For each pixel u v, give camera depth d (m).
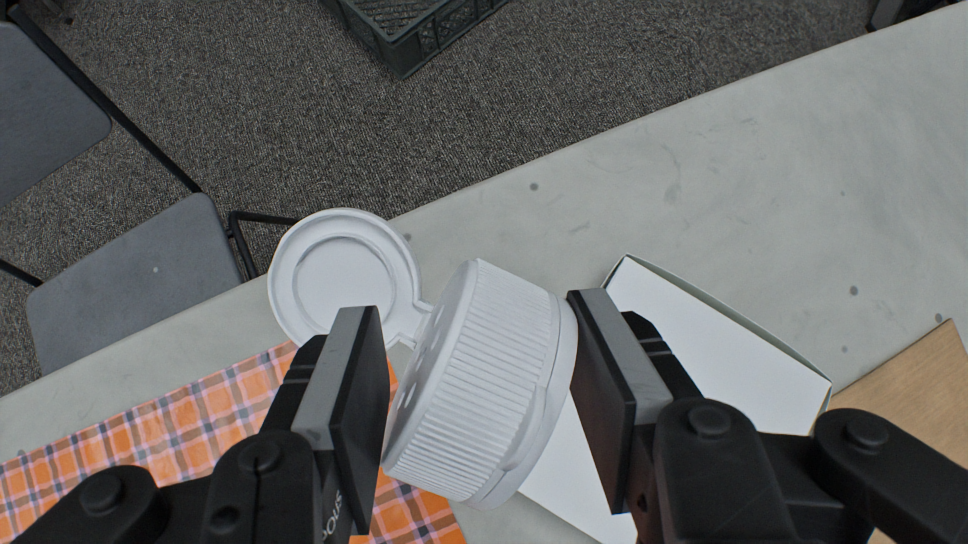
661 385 0.066
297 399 0.075
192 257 0.728
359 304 0.120
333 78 1.283
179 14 1.360
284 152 1.246
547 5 1.303
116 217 1.234
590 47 1.271
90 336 0.710
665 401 0.064
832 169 0.414
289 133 1.257
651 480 0.059
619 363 0.071
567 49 1.272
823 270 0.397
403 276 0.119
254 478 0.054
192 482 0.059
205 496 0.057
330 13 1.328
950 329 0.375
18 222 1.250
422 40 1.295
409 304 0.120
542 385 0.079
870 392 0.370
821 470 0.051
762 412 0.324
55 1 1.414
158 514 0.051
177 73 1.315
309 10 1.334
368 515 0.073
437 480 0.081
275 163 1.241
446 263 0.411
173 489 0.058
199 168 1.250
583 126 1.226
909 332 0.382
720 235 0.407
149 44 1.344
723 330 0.339
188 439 0.390
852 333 0.385
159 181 1.249
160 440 0.390
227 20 1.343
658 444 0.056
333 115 1.261
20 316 1.192
